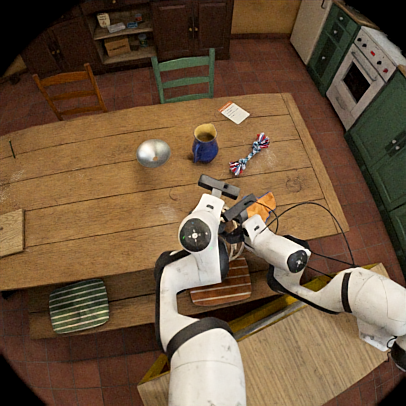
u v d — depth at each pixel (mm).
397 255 1712
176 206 988
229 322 1390
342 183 1948
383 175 1741
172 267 495
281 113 1210
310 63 2388
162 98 1378
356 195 1911
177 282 495
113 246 913
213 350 294
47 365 1342
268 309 1415
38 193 984
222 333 326
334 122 2210
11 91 2267
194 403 237
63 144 1090
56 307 1042
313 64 2335
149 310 1113
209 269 482
